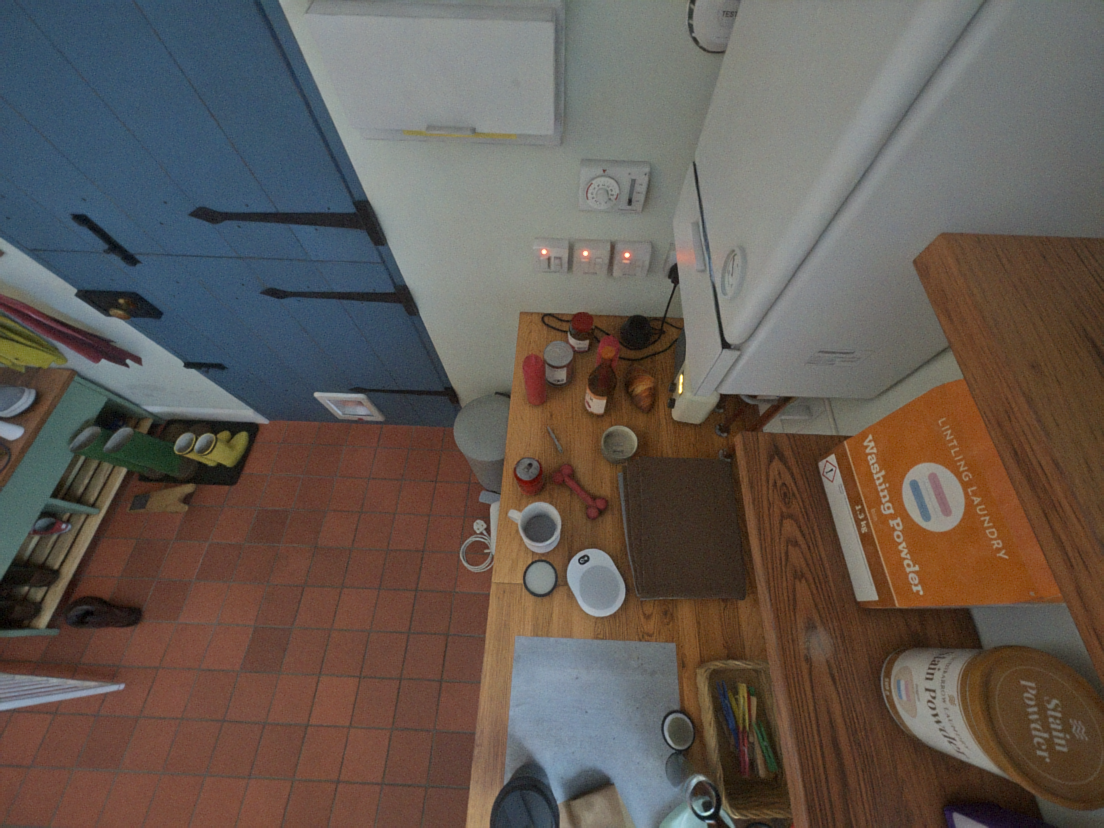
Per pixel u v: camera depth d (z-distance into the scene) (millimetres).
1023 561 316
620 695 825
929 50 256
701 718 811
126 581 1746
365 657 1636
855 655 468
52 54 702
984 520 344
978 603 349
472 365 1534
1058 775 323
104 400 1792
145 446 1706
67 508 1695
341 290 1198
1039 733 335
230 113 776
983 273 266
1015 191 334
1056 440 215
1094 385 230
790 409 816
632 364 1144
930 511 394
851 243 385
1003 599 330
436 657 1637
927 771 424
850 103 306
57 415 1628
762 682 825
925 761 427
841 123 315
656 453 1052
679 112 744
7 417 1557
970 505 356
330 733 1528
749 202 474
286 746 1510
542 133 679
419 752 1506
